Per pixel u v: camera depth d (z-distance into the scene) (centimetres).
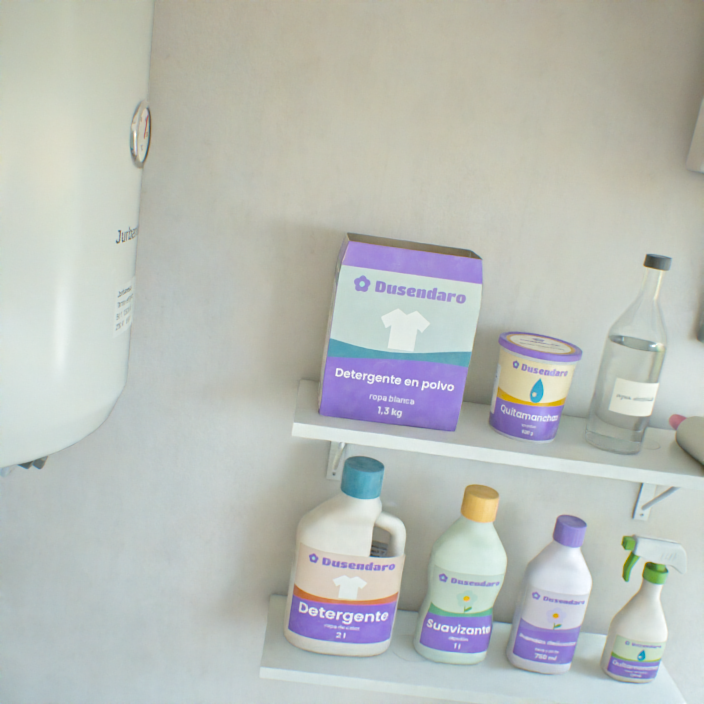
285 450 121.5
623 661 118.6
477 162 109.9
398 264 99.6
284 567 127.1
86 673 132.2
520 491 123.9
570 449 106.5
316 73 106.4
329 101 107.4
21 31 65.9
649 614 117.1
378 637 115.7
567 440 109.7
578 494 124.1
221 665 132.0
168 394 118.7
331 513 111.2
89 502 123.5
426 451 102.3
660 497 118.6
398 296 100.4
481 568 113.1
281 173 110.0
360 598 112.9
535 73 106.7
